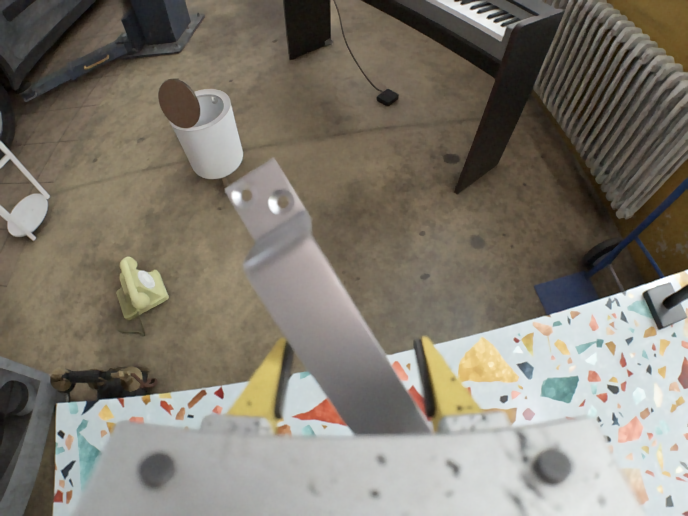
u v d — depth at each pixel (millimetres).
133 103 1925
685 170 1115
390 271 1430
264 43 2188
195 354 1261
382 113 1857
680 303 443
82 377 932
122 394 1083
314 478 50
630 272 1436
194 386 1206
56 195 1605
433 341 1299
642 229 1069
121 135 1795
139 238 1487
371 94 1931
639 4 1119
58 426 367
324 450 55
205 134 1276
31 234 1445
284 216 126
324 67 2050
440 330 1319
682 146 1064
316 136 1770
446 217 1553
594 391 401
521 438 54
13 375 989
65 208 1565
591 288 1390
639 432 372
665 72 980
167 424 381
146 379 1201
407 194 1607
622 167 1322
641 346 426
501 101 1204
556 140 1809
